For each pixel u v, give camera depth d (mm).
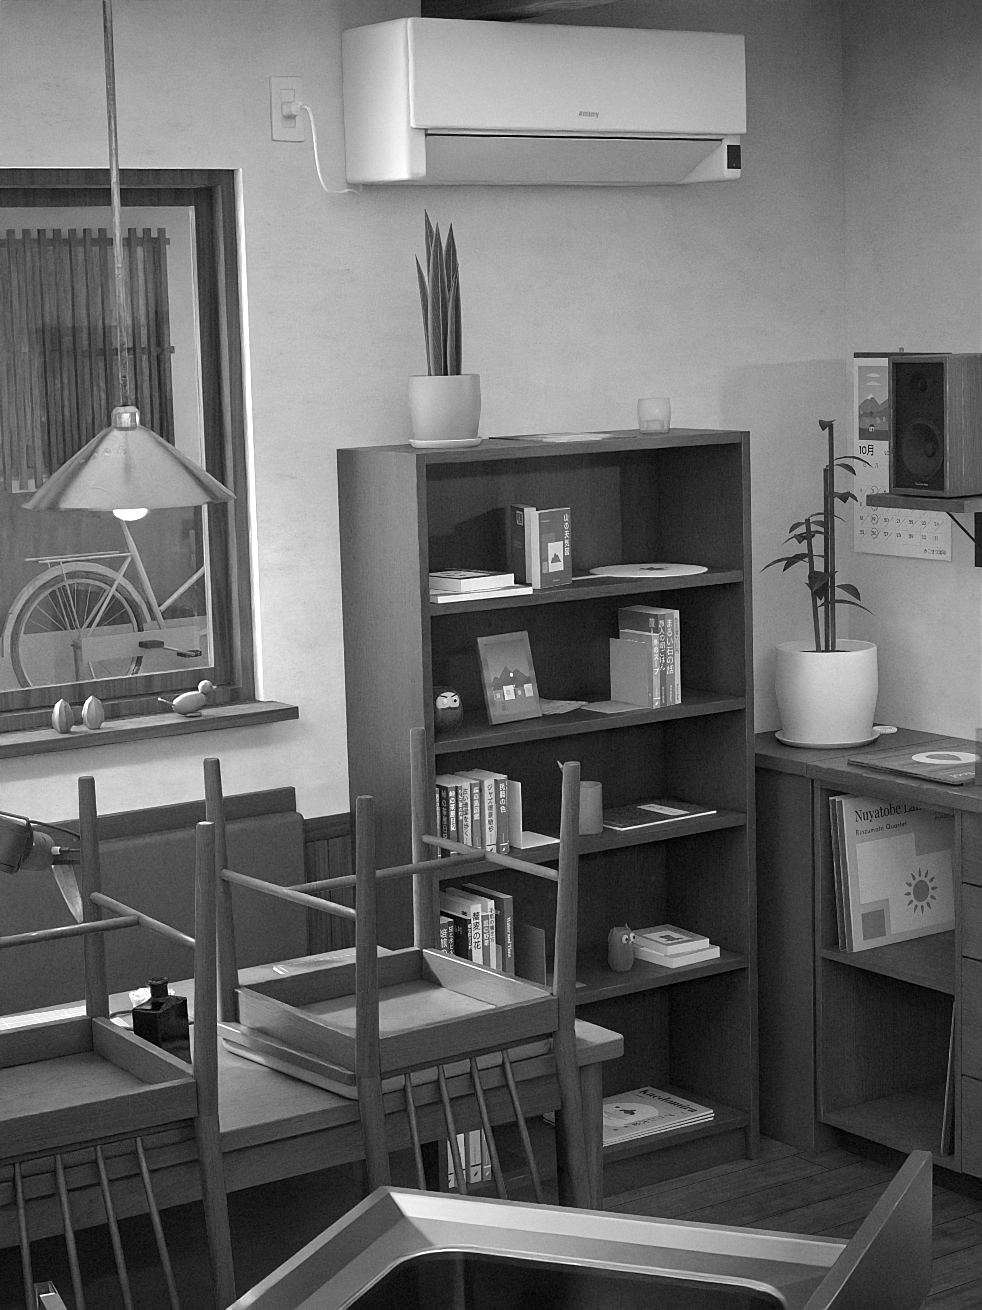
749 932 5127
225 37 4559
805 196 5389
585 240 5067
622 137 4833
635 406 5181
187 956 4620
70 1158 3193
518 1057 3598
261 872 4694
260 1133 3364
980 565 5222
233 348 4666
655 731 5283
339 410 4776
